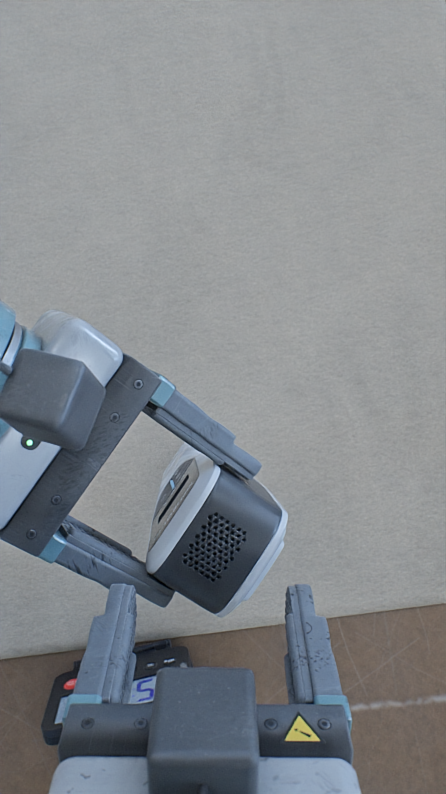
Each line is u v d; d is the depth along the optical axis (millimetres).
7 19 676
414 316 580
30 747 489
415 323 579
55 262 599
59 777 200
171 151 630
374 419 555
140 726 216
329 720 219
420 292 587
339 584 518
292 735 213
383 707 494
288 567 522
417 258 596
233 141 632
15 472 270
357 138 632
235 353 573
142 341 577
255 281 591
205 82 652
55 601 517
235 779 183
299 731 214
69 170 625
